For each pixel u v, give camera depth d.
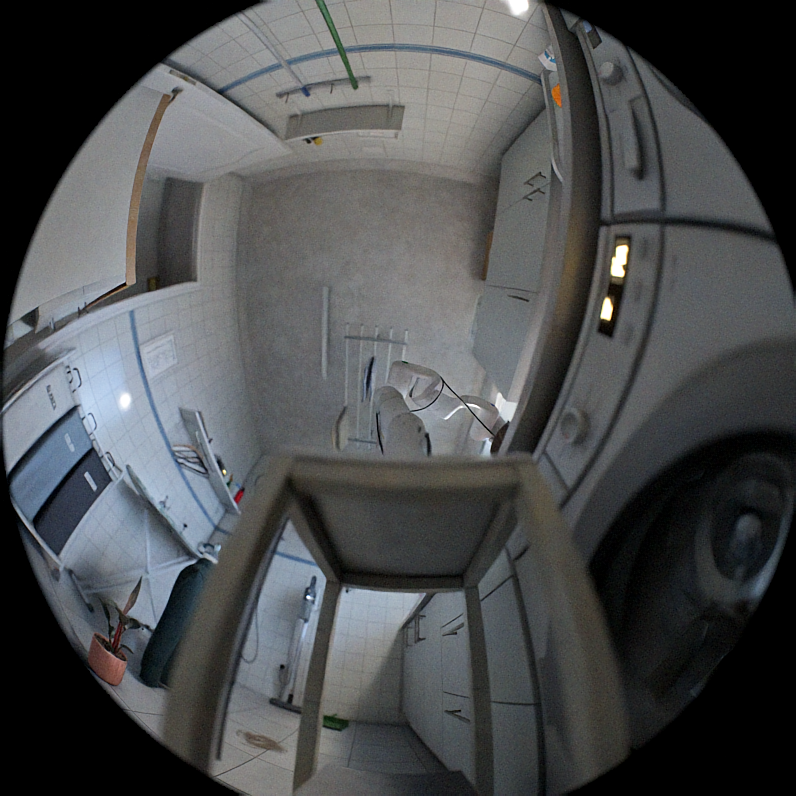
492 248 1.282
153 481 0.978
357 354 2.235
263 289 1.910
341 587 0.383
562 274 0.269
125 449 0.729
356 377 2.351
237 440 2.225
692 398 0.082
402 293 1.953
